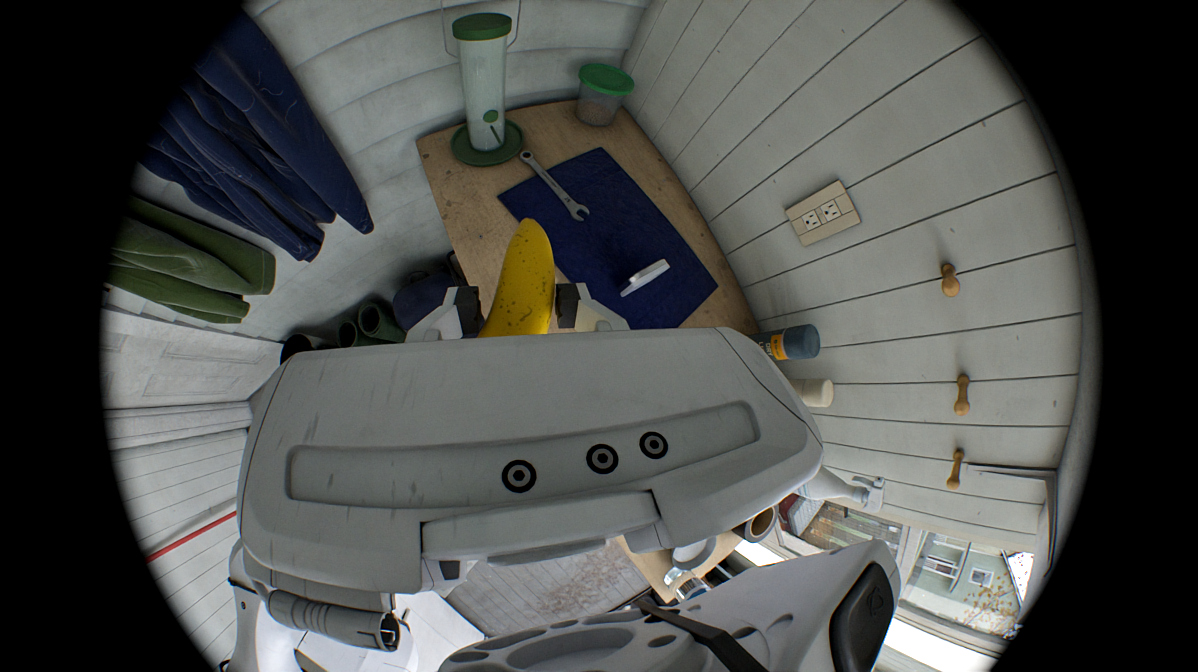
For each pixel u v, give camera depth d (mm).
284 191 203
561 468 60
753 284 502
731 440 73
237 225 185
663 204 495
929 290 191
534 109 435
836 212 272
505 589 1093
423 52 208
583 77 350
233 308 221
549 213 422
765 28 168
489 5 180
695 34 252
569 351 83
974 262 115
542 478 57
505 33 180
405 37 165
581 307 120
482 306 384
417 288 766
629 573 1300
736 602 53
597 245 441
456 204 381
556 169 432
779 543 1015
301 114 137
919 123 101
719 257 523
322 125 204
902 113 112
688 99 367
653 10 257
